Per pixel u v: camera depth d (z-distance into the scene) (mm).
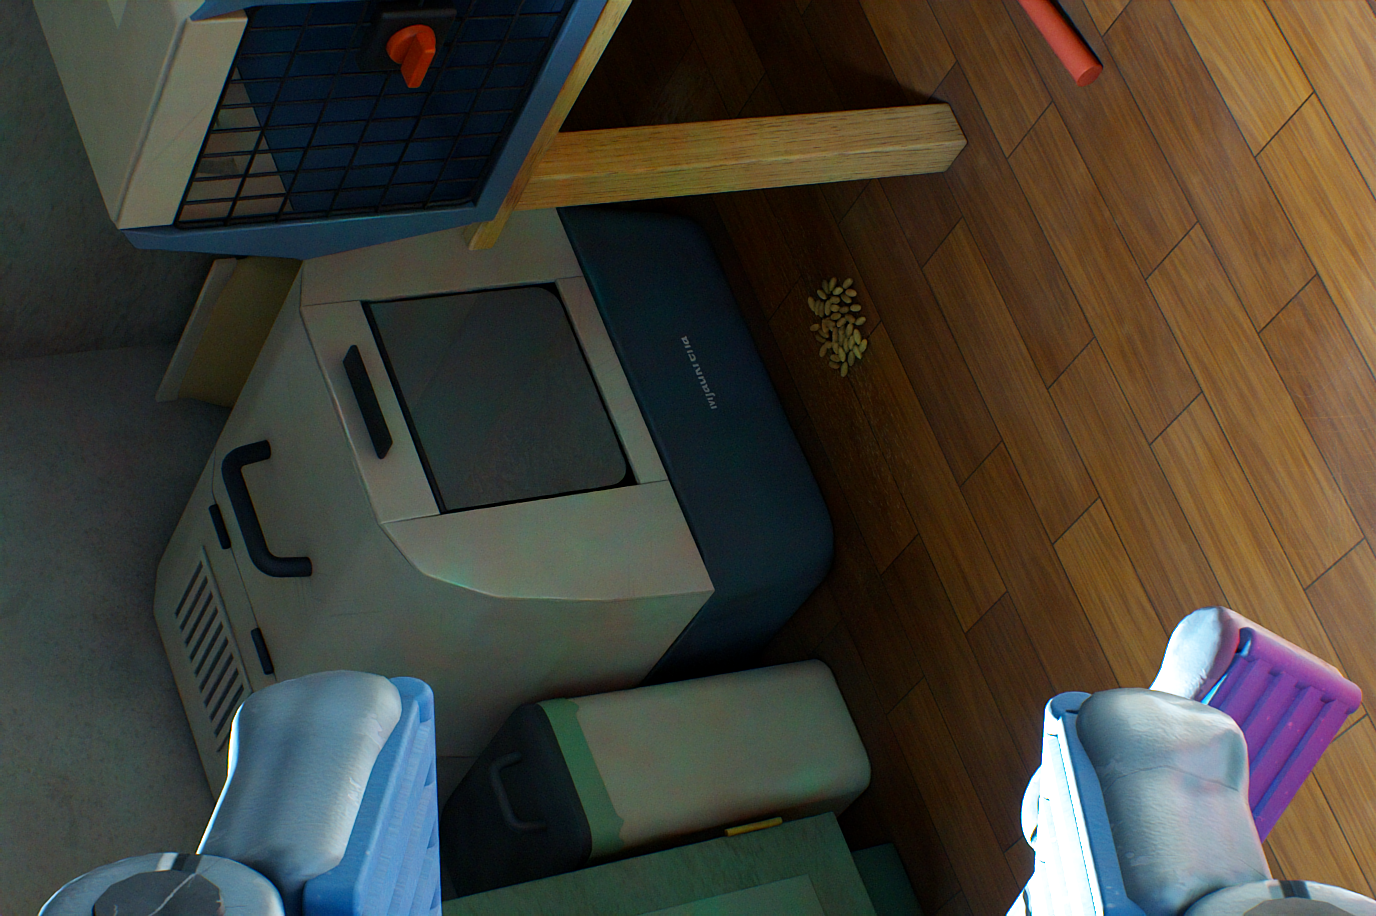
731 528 2205
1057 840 188
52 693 2468
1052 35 1919
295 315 2158
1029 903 352
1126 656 1971
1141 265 1903
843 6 2167
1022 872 2110
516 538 2111
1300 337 1779
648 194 1940
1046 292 1996
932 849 2210
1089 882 173
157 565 2577
